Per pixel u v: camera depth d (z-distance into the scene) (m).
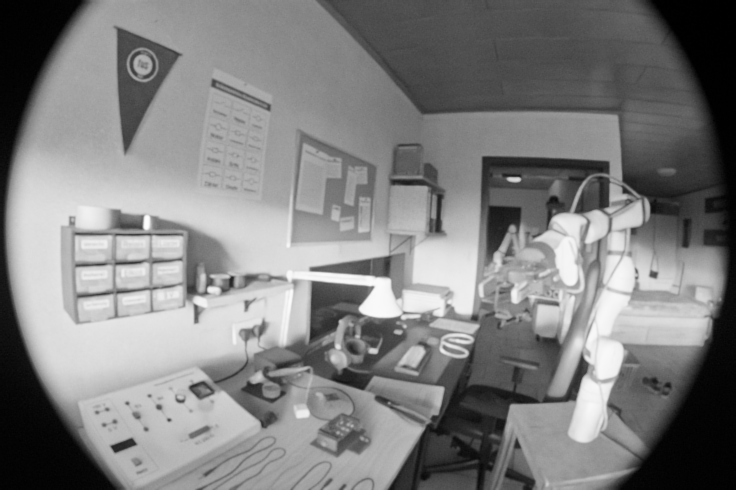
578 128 2.316
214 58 0.897
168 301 0.742
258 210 1.166
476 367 2.945
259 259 1.185
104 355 0.627
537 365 1.508
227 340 1.042
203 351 0.943
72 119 0.530
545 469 0.602
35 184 0.466
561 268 0.522
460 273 2.771
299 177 1.362
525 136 2.530
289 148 1.299
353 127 1.775
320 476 0.585
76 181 0.564
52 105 0.474
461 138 2.787
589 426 0.683
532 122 2.500
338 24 1.536
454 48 1.740
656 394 1.875
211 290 0.828
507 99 2.385
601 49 1.376
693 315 2.798
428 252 2.908
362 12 1.459
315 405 0.904
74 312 0.473
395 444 0.729
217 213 0.991
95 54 0.545
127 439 0.485
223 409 0.724
